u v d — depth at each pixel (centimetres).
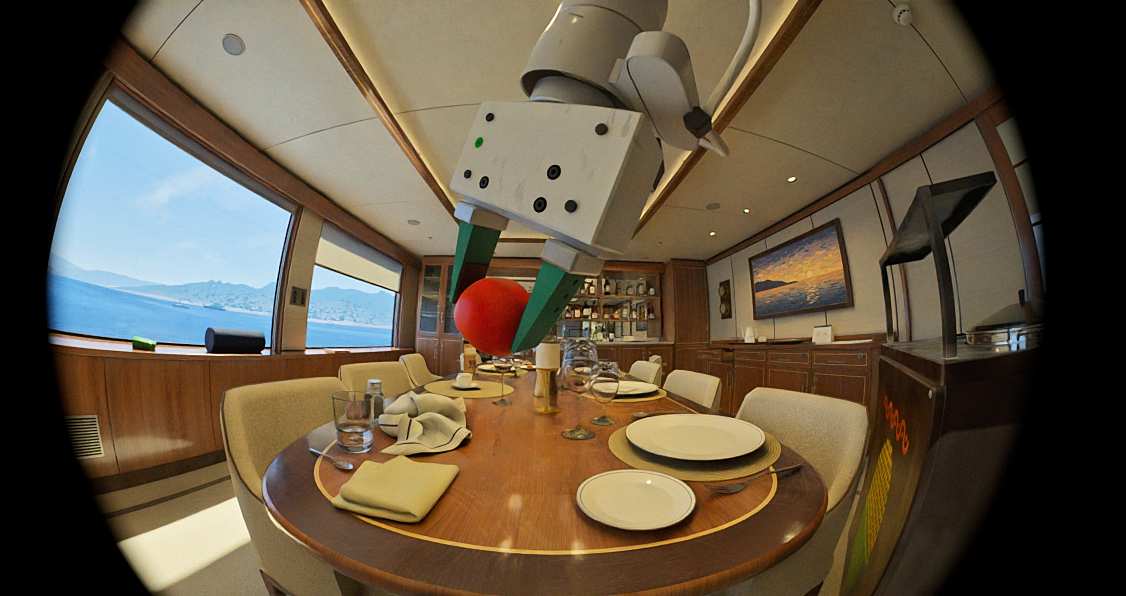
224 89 67.7
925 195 20.3
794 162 140.6
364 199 224.6
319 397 61.9
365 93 101.2
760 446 37.6
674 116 12.3
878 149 94.8
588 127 12.3
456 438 50.3
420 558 18.3
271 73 74.5
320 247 222.8
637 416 71.1
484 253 20.0
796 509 20.3
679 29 76.0
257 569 35.5
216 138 84.9
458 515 27.2
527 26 82.5
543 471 41.8
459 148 164.8
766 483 28.6
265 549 22.0
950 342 15.8
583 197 12.5
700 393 104.5
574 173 12.8
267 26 50.3
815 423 45.1
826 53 59.1
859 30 39.3
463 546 21.5
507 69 105.1
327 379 67.1
